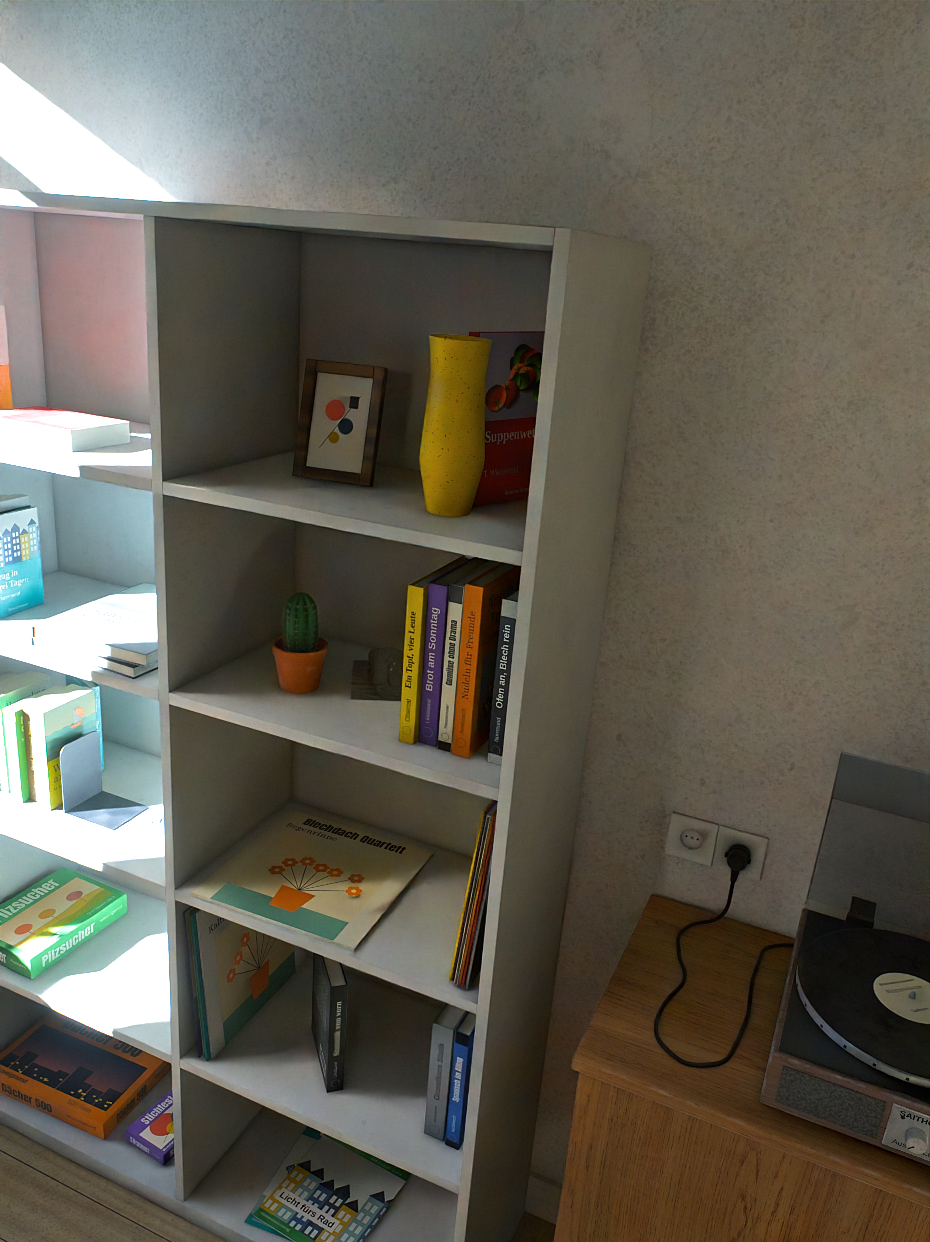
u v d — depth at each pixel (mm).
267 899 1682
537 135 1457
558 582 1345
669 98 1372
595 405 1329
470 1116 1560
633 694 1653
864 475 1409
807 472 1439
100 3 1687
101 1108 2085
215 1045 1833
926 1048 1256
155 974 2029
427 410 1350
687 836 1686
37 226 1852
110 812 1903
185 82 1665
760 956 1579
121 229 1778
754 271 1391
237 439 1594
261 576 1738
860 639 1476
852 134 1295
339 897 1703
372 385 1493
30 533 1829
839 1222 1269
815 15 1274
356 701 1593
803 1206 1284
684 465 1509
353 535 1764
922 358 1337
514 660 1292
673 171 1396
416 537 1304
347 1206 1959
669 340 1465
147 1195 2029
